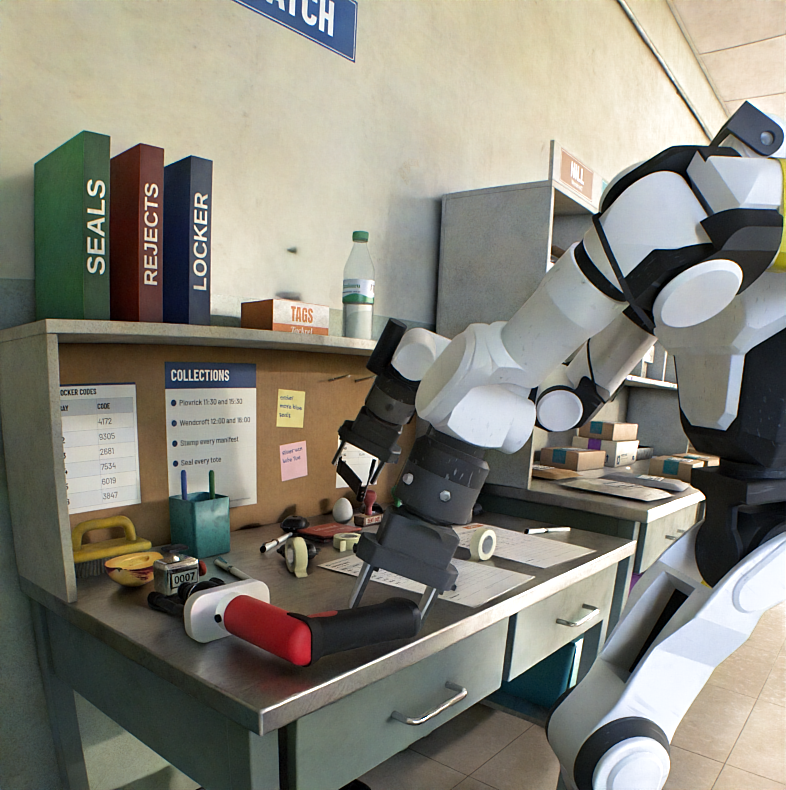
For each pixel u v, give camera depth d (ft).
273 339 3.304
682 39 8.195
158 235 2.690
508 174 5.670
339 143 4.087
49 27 2.526
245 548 3.820
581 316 1.692
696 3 7.438
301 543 3.304
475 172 5.290
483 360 1.924
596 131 6.784
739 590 2.459
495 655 3.250
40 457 2.679
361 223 4.463
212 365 3.760
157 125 3.106
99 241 2.494
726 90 9.651
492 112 5.242
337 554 3.757
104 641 2.628
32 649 3.440
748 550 2.545
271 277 4.013
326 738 2.350
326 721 2.324
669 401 8.710
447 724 6.904
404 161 4.605
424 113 4.611
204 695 2.172
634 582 7.449
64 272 2.593
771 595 2.480
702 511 14.529
